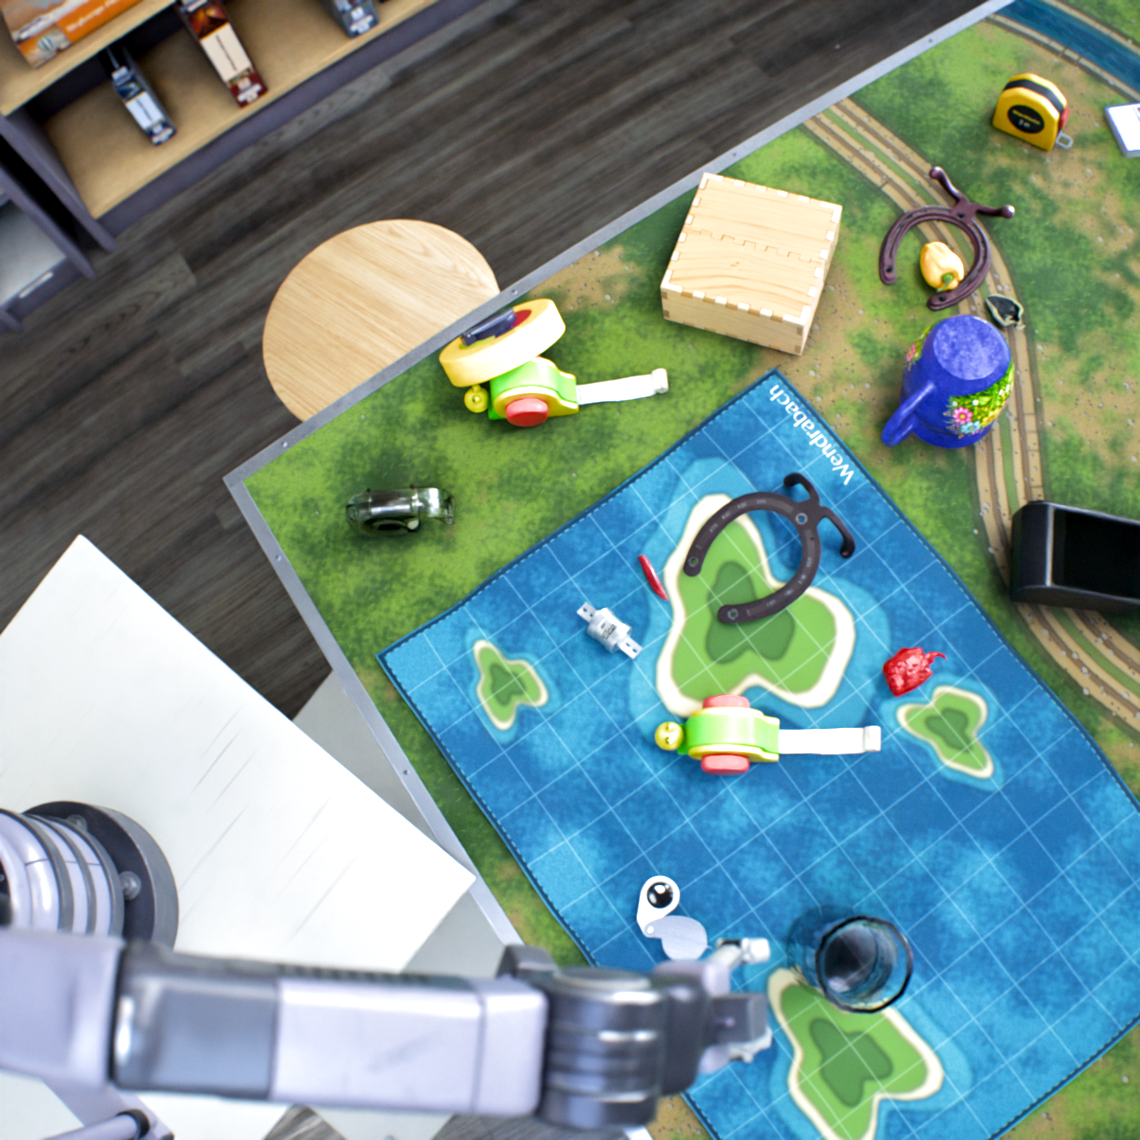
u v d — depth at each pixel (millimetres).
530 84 2316
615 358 1102
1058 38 1139
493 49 2361
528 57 2339
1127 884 889
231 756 1023
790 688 984
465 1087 407
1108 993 866
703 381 1081
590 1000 424
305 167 2342
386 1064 401
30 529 2193
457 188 2263
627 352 1102
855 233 1103
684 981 485
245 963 416
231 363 2225
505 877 977
